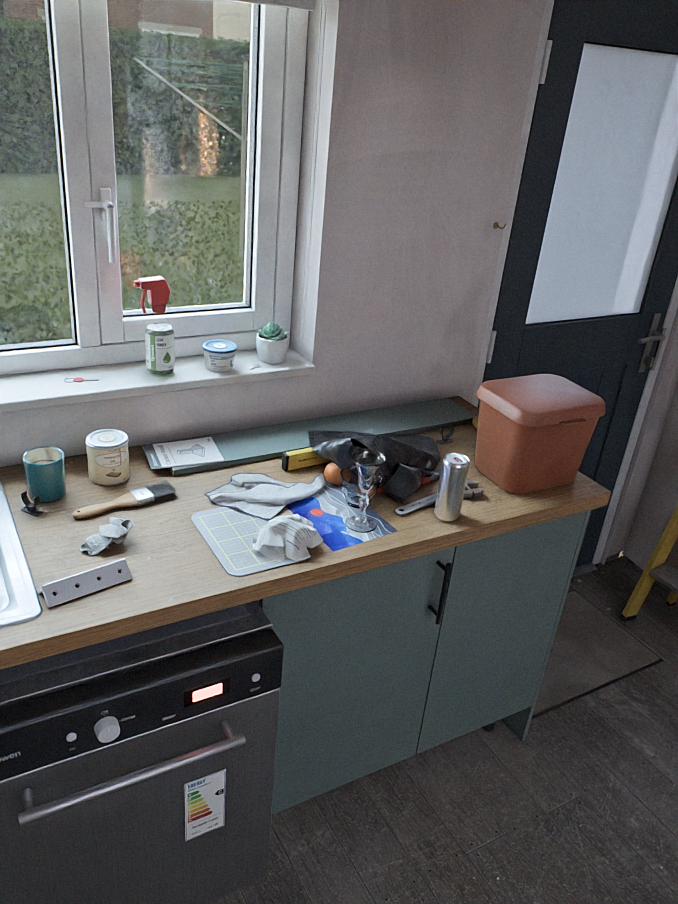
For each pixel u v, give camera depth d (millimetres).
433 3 1716
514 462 1752
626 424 2845
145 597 1350
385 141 1813
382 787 2114
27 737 1210
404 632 1765
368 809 2048
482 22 1795
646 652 2697
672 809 2130
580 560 3118
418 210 1945
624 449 2913
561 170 2157
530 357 2427
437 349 2190
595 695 2502
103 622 1283
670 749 2323
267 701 1461
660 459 2968
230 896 1806
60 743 1249
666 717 2440
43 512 1562
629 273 2491
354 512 1662
